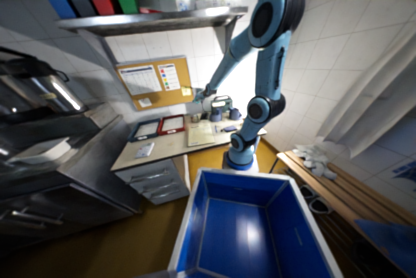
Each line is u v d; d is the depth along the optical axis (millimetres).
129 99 1004
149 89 977
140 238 924
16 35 644
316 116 922
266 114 355
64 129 766
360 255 610
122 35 738
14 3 581
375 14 555
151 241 900
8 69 486
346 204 627
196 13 601
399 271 533
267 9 242
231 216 820
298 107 1054
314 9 776
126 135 1057
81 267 822
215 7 619
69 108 680
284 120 1248
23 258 903
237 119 959
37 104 713
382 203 603
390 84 517
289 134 1226
